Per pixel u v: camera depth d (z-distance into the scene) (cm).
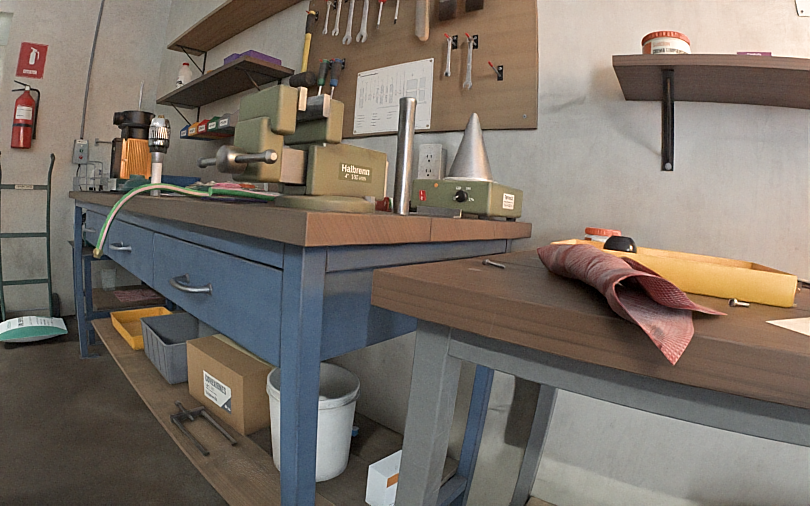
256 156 41.9
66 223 234.6
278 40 160.9
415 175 115.2
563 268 37.1
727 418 19.8
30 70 198.1
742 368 17.6
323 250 47.6
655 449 69.8
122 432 126.9
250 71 147.4
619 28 73.6
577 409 83.6
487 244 81.7
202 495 103.4
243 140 48.0
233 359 115.8
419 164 108.3
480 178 81.3
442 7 99.1
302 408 47.9
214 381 115.2
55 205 227.2
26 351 172.6
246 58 135.3
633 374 25.0
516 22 89.4
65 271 237.0
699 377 19.6
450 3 97.2
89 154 240.8
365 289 59.4
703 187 64.6
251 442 104.4
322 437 88.4
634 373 22.8
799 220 50.2
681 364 20.5
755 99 52.3
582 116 82.1
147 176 165.1
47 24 199.2
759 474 51.9
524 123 90.4
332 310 54.8
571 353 25.9
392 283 37.0
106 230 77.6
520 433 93.5
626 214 76.6
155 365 142.8
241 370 108.7
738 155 58.8
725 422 19.8
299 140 54.9
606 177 79.3
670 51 55.4
